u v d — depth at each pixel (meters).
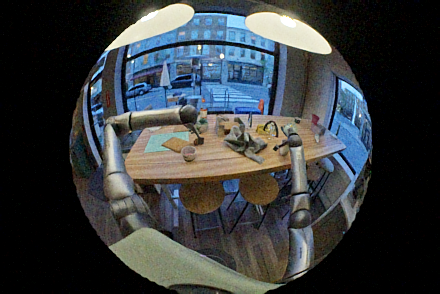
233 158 0.649
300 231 0.218
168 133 0.839
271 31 0.466
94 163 1.533
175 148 0.688
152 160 0.594
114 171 0.188
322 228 0.562
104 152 0.207
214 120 1.061
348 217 0.240
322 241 0.445
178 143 0.733
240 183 0.892
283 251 0.818
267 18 0.332
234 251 0.930
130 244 0.066
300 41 0.410
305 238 0.172
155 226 0.152
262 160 0.630
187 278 0.051
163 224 1.137
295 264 0.098
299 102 1.767
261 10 0.152
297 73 1.423
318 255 0.317
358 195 0.292
